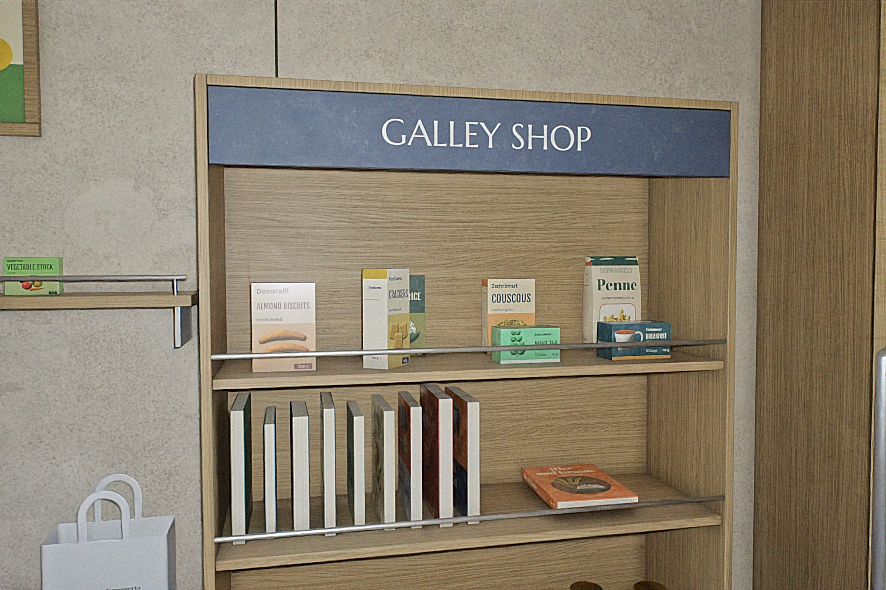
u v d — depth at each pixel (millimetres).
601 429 1715
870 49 1451
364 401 1587
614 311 1593
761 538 1805
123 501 1344
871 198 1453
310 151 1223
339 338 1570
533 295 1562
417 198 1595
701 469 1510
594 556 1724
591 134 1333
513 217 1645
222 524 1368
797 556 1678
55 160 1446
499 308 1545
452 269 1619
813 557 1627
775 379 1746
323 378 1256
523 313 1559
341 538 1329
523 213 1650
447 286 1618
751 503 1831
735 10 1765
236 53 1514
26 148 1434
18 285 1338
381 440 1391
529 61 1655
